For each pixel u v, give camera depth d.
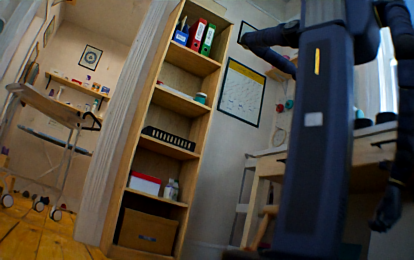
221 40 2.250
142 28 2.113
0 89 2.572
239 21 2.663
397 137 0.719
